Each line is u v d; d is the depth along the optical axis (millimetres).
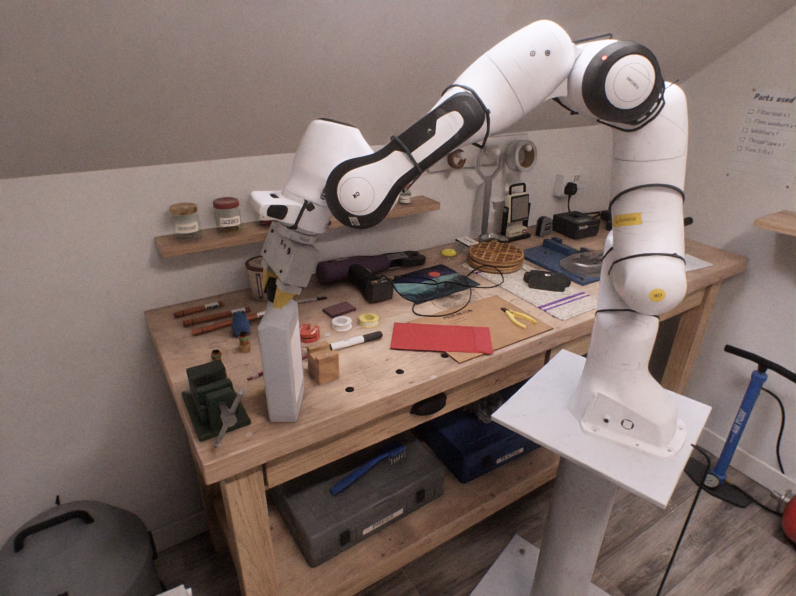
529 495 1845
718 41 1581
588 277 1515
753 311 1806
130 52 826
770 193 1678
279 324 844
